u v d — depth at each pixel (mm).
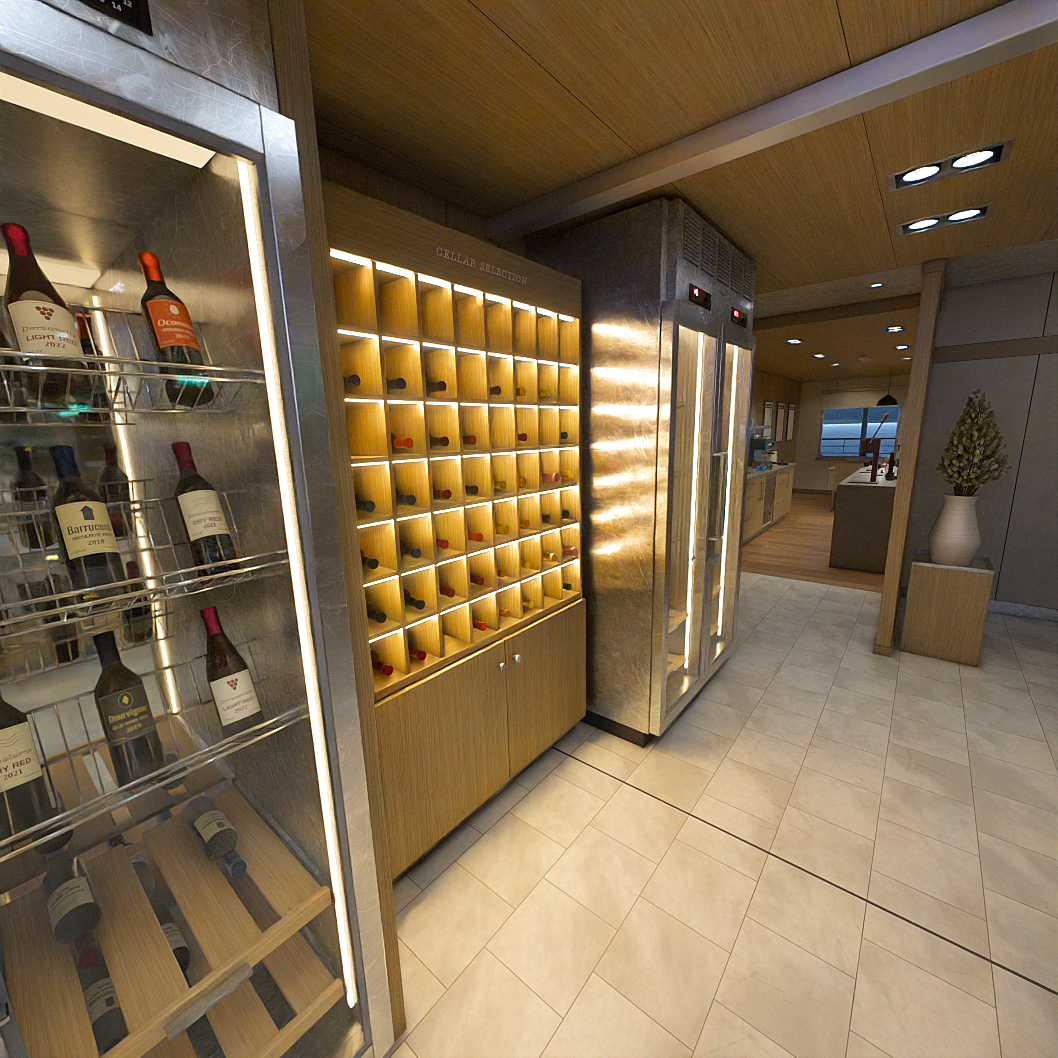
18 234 785
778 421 9414
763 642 3516
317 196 874
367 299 1381
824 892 1630
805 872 1705
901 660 3195
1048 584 3721
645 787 2129
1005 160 1717
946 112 1445
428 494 1590
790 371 8439
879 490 4901
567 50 1169
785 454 10275
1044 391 3560
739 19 1093
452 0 1025
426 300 1646
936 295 2802
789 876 1691
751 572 5194
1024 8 1053
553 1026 1284
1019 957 1418
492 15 1065
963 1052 1208
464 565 1760
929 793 2050
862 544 5074
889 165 1735
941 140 1589
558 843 1853
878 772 2181
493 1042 1254
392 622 1575
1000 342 3660
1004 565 3860
